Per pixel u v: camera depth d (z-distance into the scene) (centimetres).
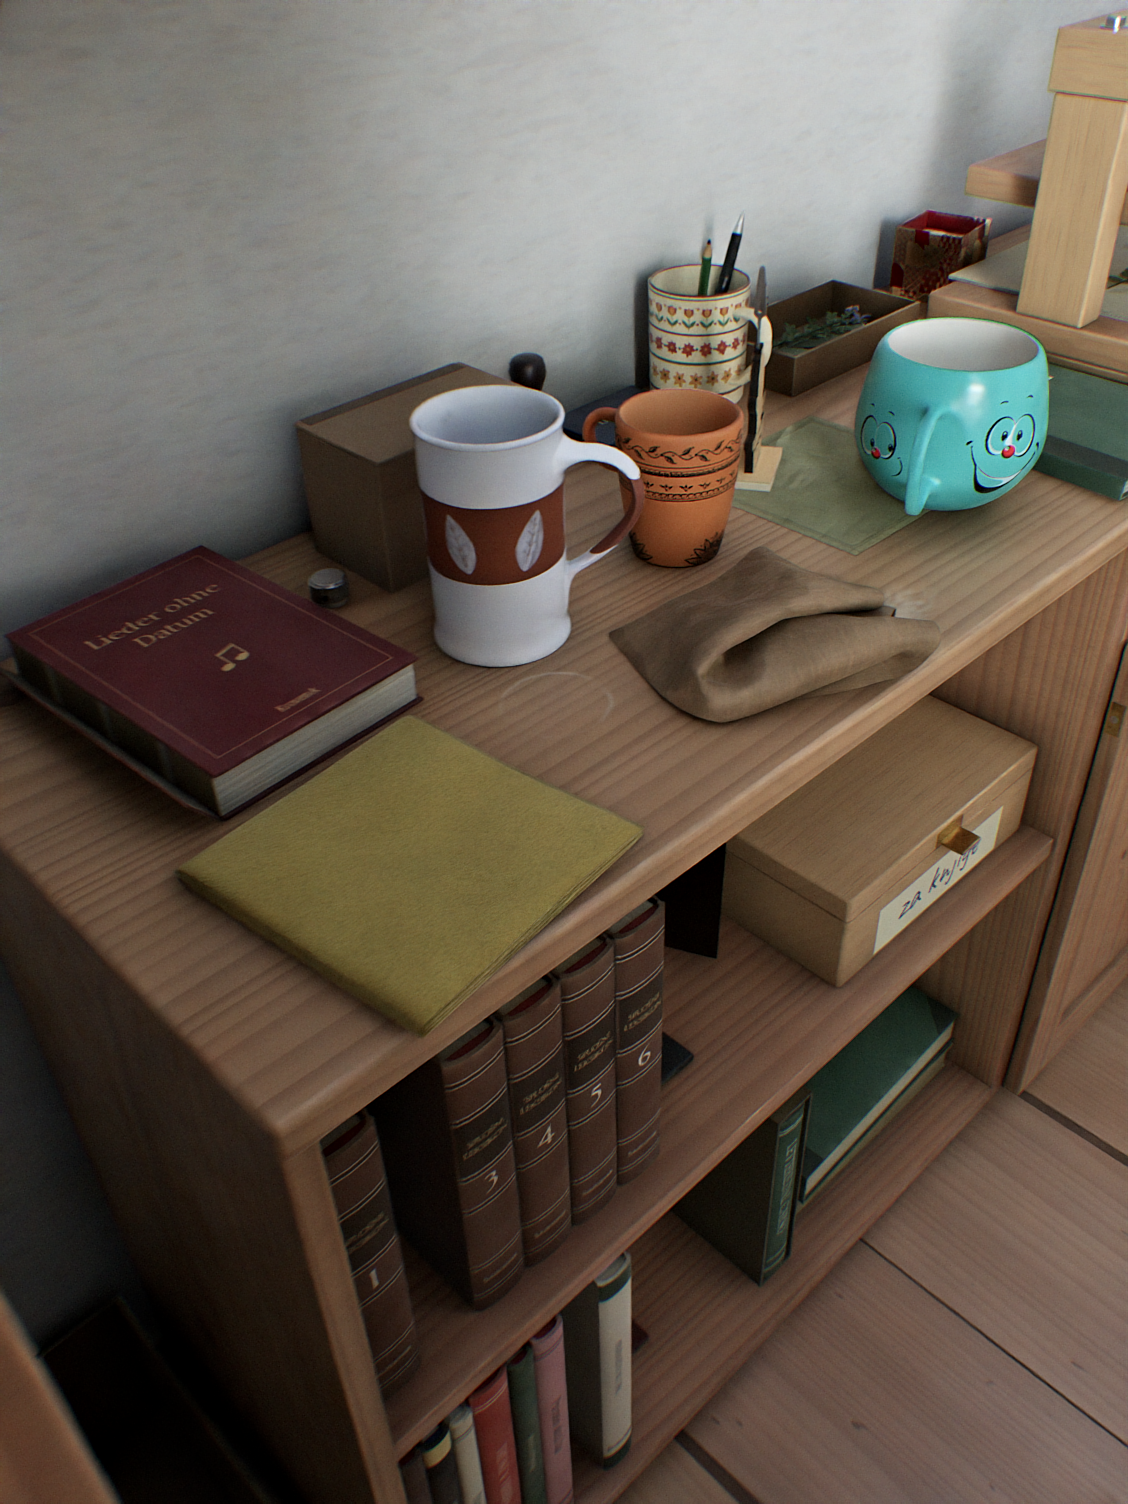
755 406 89.7
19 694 75.5
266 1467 107.0
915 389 82.3
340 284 85.5
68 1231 105.8
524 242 94.8
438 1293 83.6
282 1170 56.5
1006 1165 139.9
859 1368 123.0
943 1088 137.2
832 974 102.4
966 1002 134.0
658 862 62.8
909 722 114.5
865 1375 122.5
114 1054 73.3
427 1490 84.6
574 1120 80.2
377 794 65.3
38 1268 105.2
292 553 87.9
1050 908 123.3
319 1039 54.4
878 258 126.7
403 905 59.1
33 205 69.9
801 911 101.6
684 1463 116.8
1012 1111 145.4
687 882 102.2
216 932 59.6
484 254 92.7
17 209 69.5
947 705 116.3
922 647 72.1
